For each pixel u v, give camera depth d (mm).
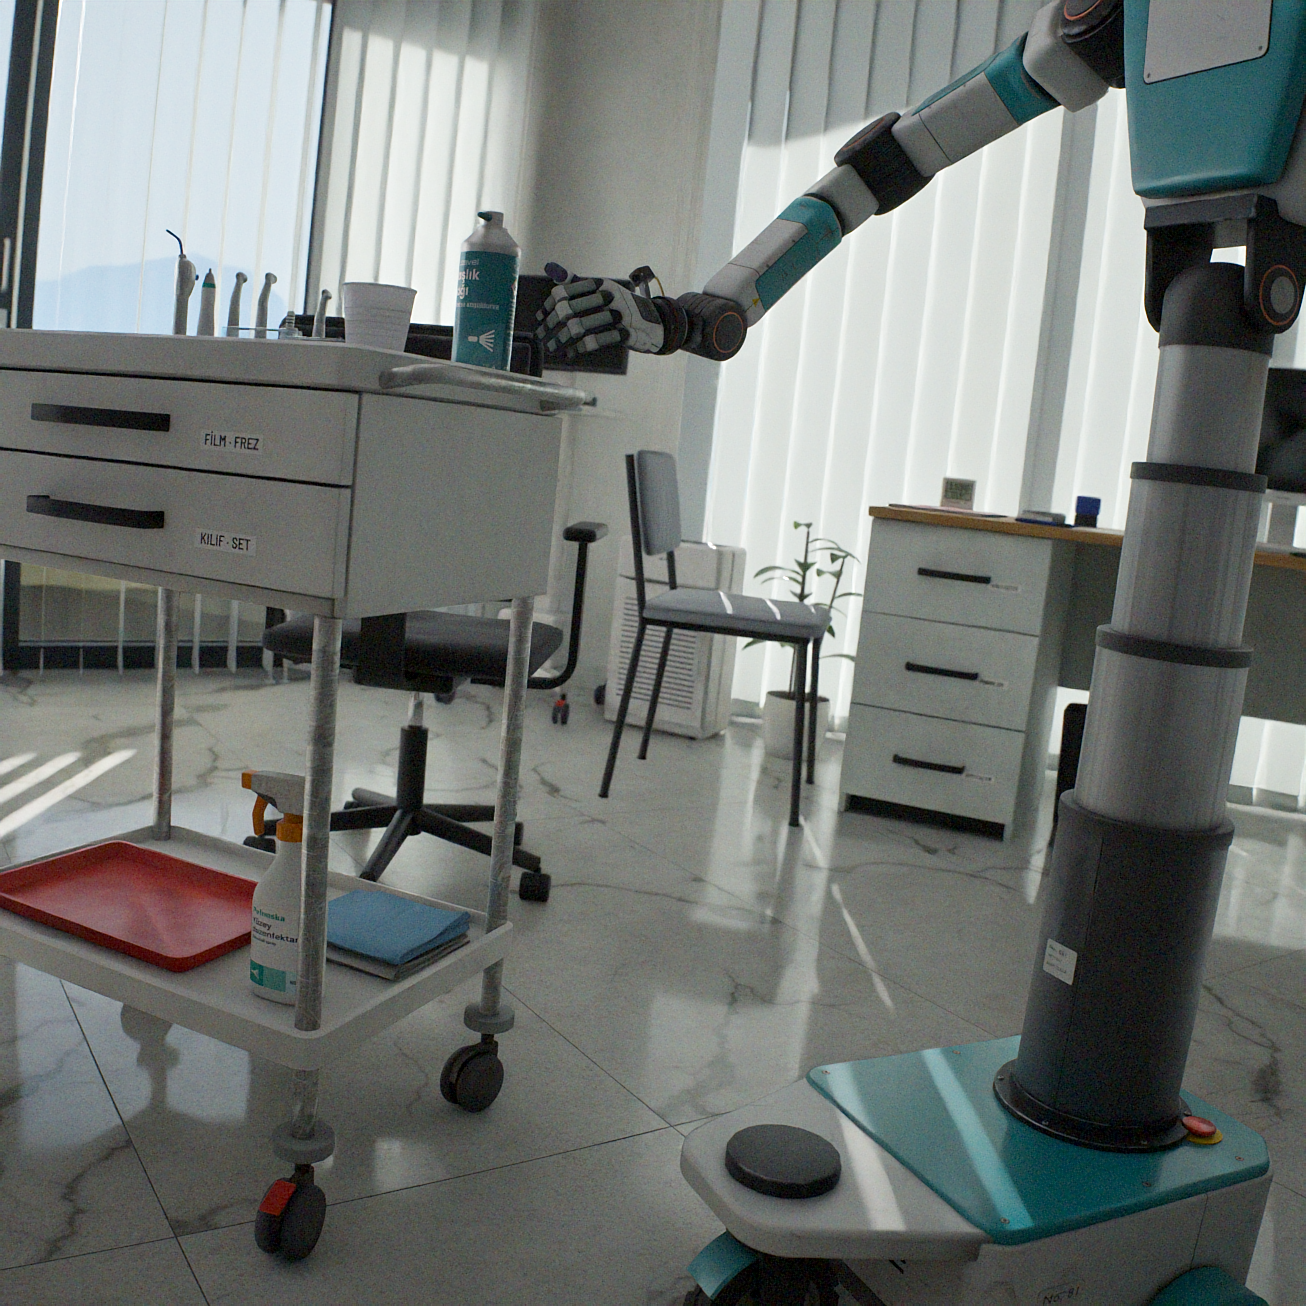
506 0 4093
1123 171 3466
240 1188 1322
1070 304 3558
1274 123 1010
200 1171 1343
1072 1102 1171
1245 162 1035
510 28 4098
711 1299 1062
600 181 4217
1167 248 1158
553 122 4265
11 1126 1373
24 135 3481
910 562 2984
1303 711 3202
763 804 3123
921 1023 1931
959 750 2978
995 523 2877
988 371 3666
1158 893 1126
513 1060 1691
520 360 1975
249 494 1156
